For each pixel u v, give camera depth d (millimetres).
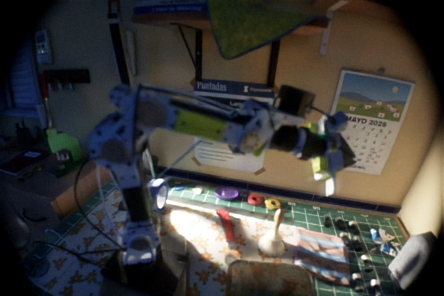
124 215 712
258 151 428
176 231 665
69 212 727
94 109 902
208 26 548
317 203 848
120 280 480
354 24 540
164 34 683
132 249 432
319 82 643
